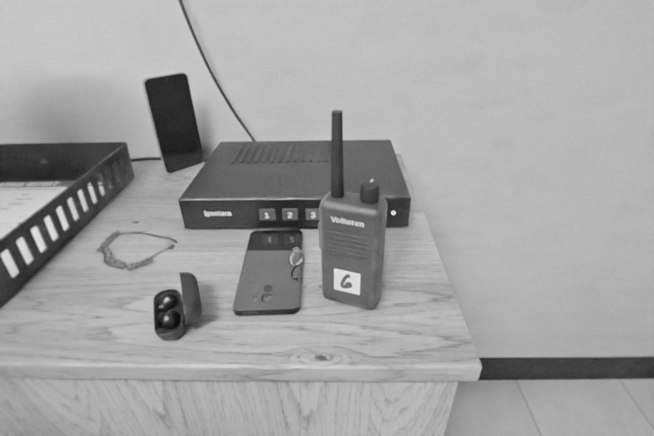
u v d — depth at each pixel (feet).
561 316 3.316
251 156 2.025
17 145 2.143
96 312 1.301
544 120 2.414
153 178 2.218
